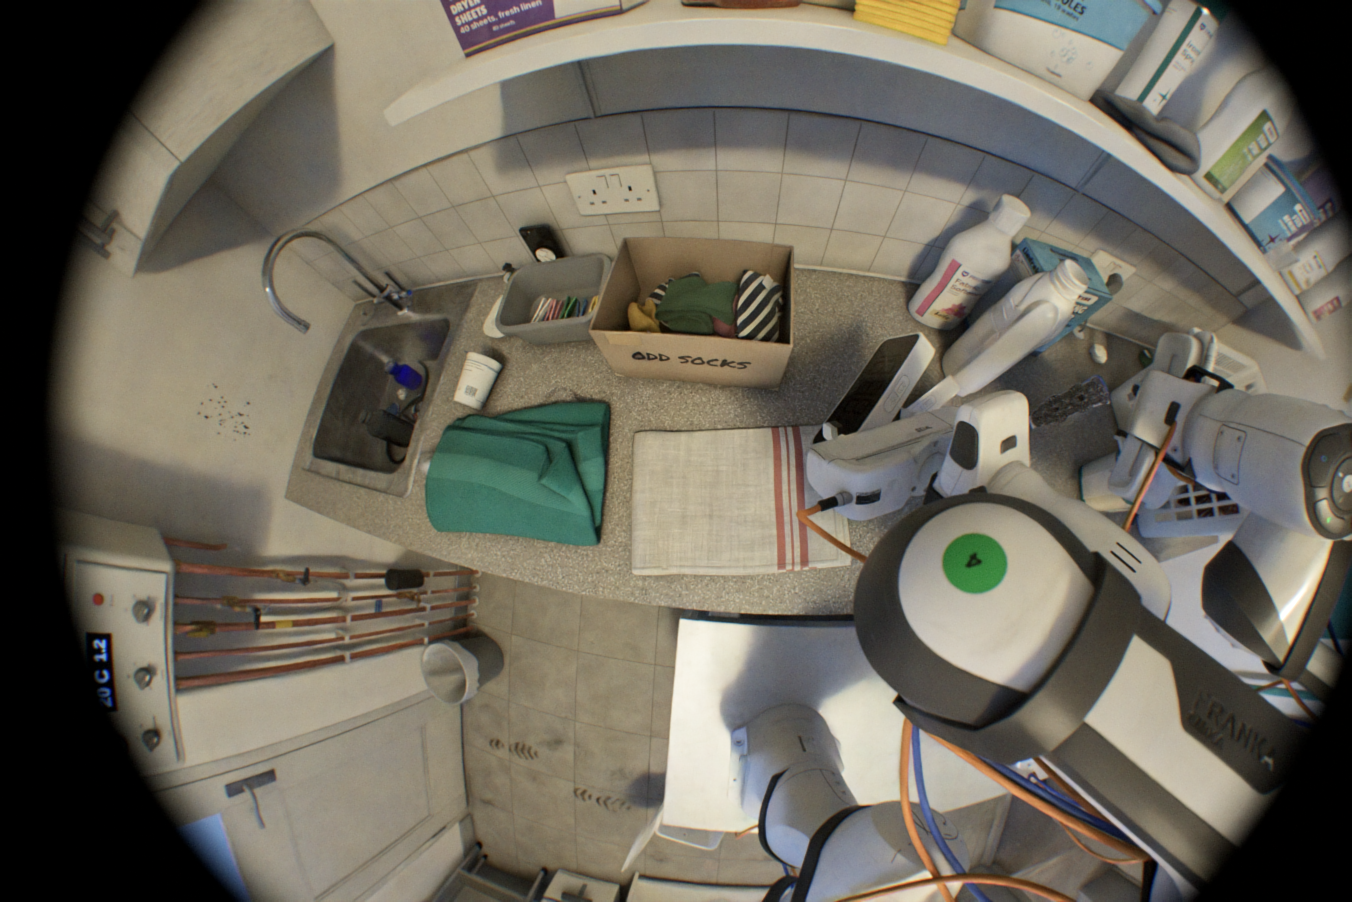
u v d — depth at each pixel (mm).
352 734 518
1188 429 129
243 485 381
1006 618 77
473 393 497
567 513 429
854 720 422
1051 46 100
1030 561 83
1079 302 366
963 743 80
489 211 482
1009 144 292
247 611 303
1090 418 488
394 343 708
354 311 671
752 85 307
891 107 302
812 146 376
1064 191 313
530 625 1214
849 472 248
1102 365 529
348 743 489
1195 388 124
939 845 103
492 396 546
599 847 846
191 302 216
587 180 437
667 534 453
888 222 478
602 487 446
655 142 387
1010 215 312
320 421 558
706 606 429
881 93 287
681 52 269
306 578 471
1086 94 120
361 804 422
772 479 477
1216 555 98
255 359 405
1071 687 53
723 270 532
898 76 260
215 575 273
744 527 457
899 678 94
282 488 494
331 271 542
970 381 456
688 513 466
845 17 136
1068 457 466
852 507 257
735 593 434
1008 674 68
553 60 141
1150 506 192
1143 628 51
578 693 1120
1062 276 265
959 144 316
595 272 561
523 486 438
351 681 591
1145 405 163
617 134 372
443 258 579
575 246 584
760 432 502
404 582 804
